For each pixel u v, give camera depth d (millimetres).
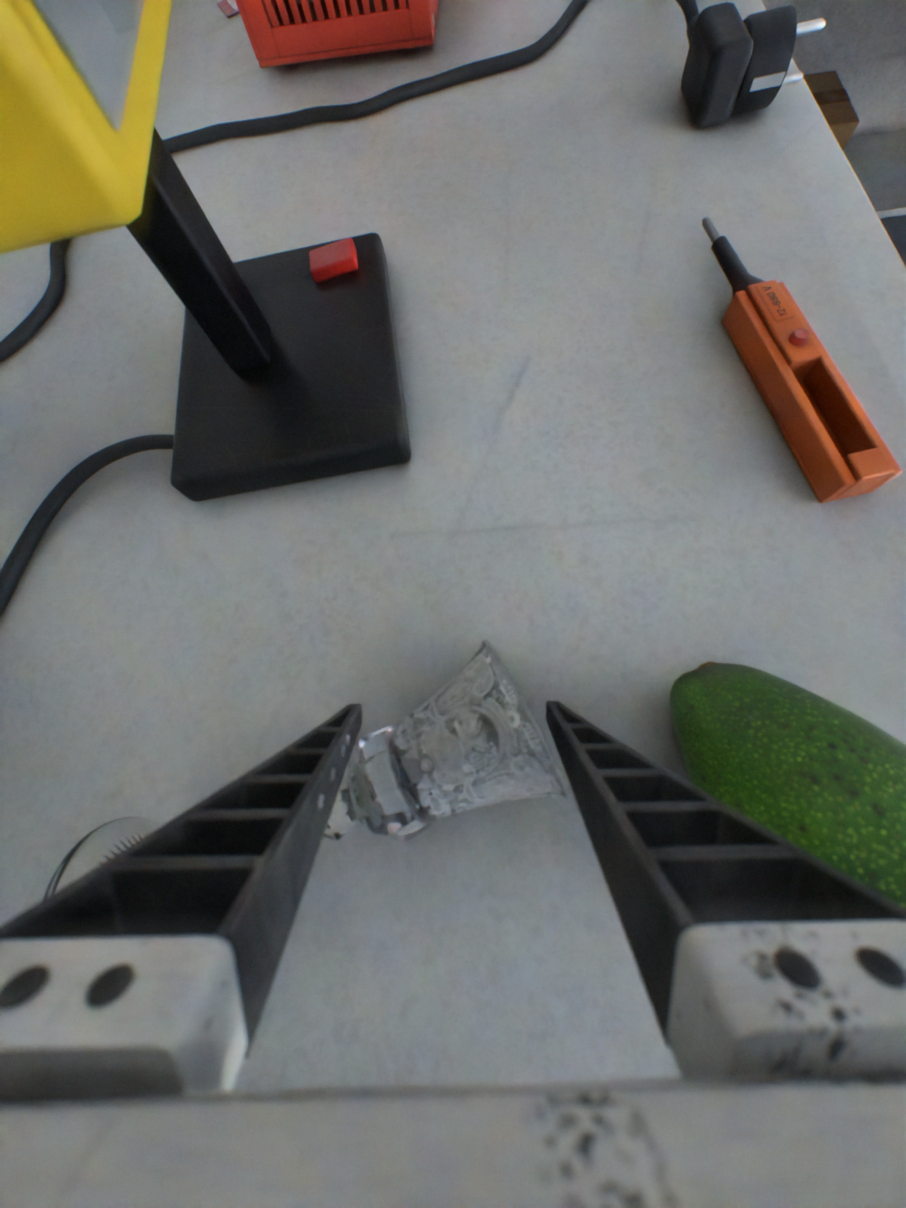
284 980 145
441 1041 136
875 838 93
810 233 223
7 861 167
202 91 328
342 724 124
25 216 94
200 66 340
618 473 191
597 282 227
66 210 95
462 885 149
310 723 171
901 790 96
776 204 231
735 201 235
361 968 144
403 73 307
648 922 68
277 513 203
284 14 292
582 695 164
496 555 185
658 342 211
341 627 182
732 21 228
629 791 97
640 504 186
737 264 206
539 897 145
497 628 175
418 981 141
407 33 298
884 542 170
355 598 186
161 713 179
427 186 266
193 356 216
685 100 260
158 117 323
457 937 144
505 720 116
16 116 81
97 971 53
